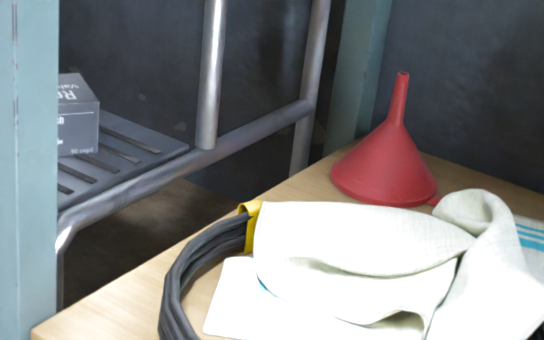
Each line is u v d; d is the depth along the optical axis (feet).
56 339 2.264
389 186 3.094
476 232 2.694
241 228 2.674
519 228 3.056
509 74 3.338
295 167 3.679
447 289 2.476
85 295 3.462
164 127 4.370
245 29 3.925
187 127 4.289
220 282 2.561
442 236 2.645
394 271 2.586
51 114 2.097
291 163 3.693
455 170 3.423
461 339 2.355
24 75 1.985
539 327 2.407
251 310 2.432
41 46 1.999
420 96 3.566
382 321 2.435
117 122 3.151
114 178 2.783
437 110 3.544
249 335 2.355
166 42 4.194
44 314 2.322
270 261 2.549
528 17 3.232
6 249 2.179
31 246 2.193
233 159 4.195
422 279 2.579
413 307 2.317
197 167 3.007
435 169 3.411
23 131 2.040
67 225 2.565
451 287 2.513
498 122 3.421
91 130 2.869
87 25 4.437
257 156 4.112
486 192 2.737
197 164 3.005
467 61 3.412
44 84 2.046
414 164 3.139
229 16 3.950
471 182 3.345
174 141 3.066
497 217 2.549
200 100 2.974
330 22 3.683
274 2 3.800
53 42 2.025
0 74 1.988
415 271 2.590
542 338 2.364
